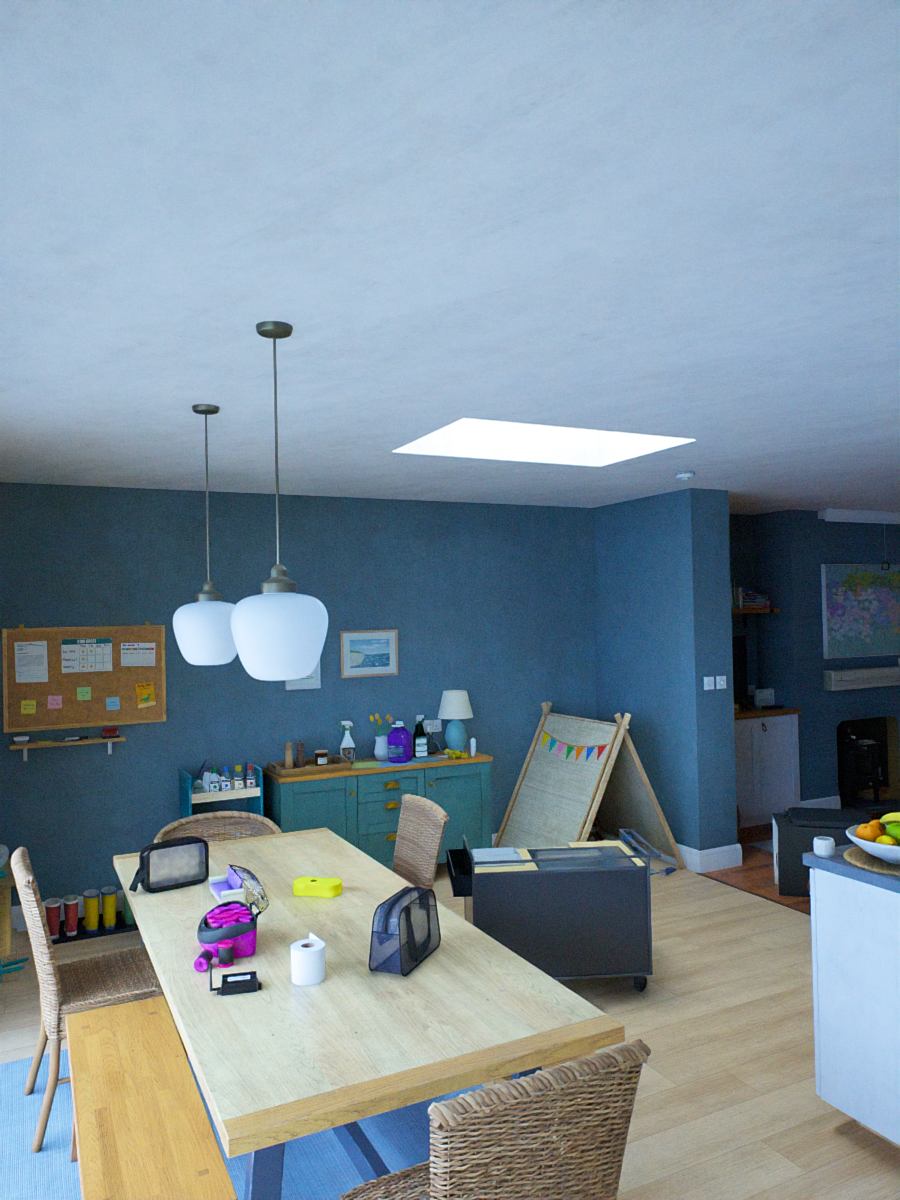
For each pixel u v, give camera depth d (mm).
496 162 1586
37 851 5055
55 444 3994
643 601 6322
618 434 4761
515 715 6511
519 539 6561
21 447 4045
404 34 1231
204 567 5516
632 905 3973
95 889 5000
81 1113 2321
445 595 6273
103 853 5213
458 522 6333
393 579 6094
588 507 6837
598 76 1338
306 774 5374
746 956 4404
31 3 1154
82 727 5177
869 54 1299
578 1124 1610
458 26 1217
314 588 5836
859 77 1354
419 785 5671
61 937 4866
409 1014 2238
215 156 1544
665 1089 3197
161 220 1786
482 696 6390
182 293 2187
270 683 5688
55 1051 2944
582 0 1171
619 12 1196
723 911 5067
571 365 2899
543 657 6633
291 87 1348
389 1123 3012
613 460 4804
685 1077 3276
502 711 6462
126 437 3876
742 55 1294
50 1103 2923
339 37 1235
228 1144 1719
